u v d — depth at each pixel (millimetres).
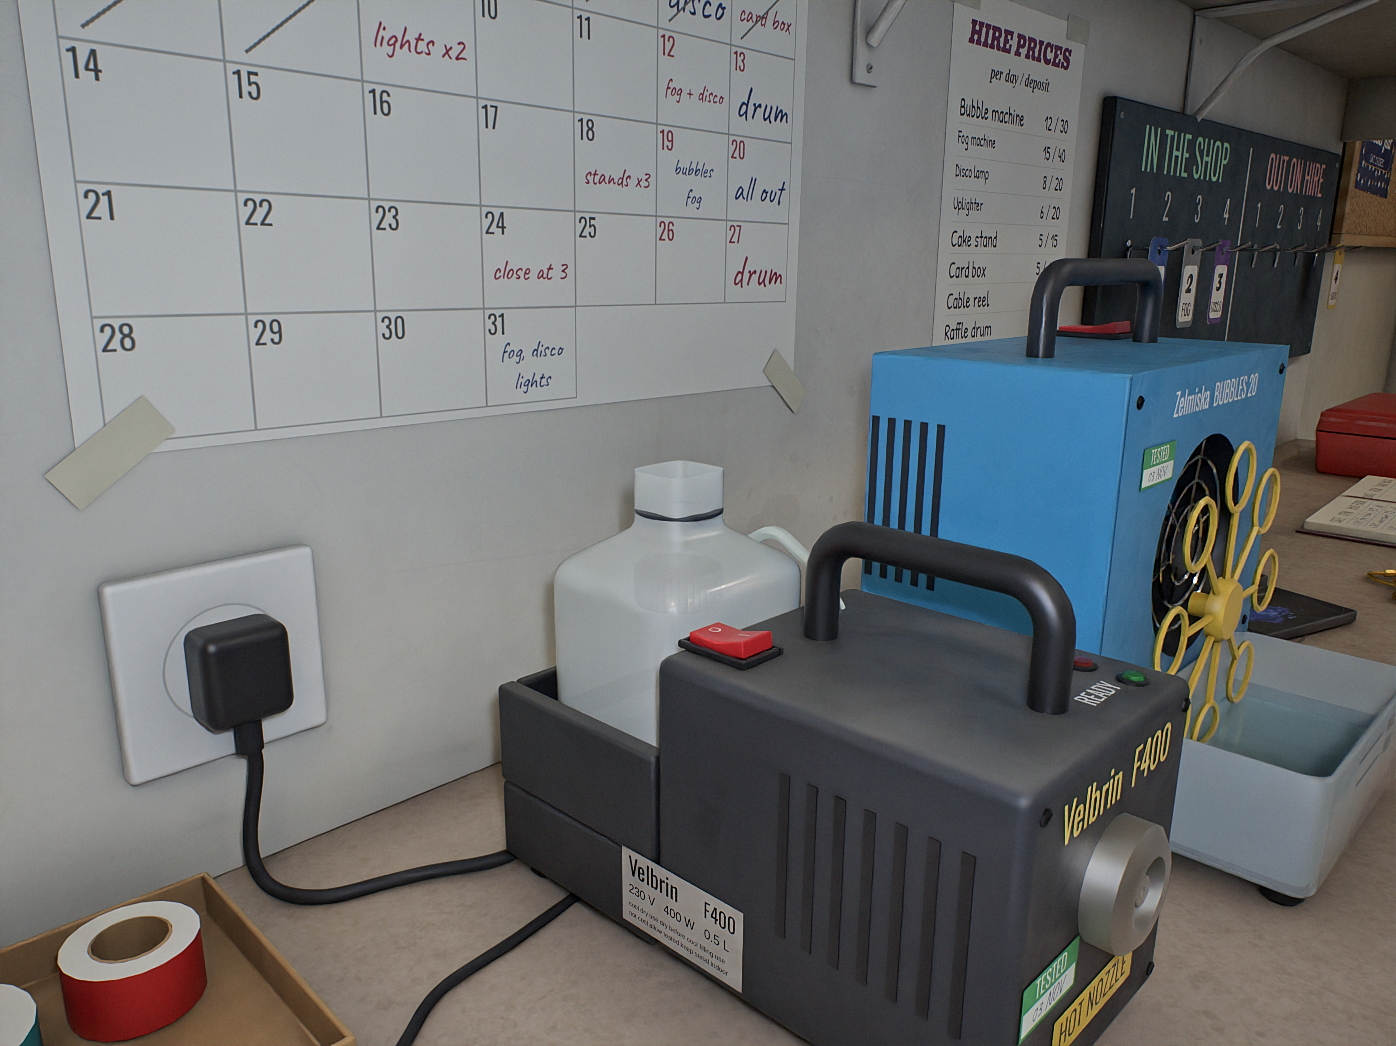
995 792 285
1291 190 1309
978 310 838
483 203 493
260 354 430
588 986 394
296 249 433
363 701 496
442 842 488
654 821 389
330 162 437
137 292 393
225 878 459
